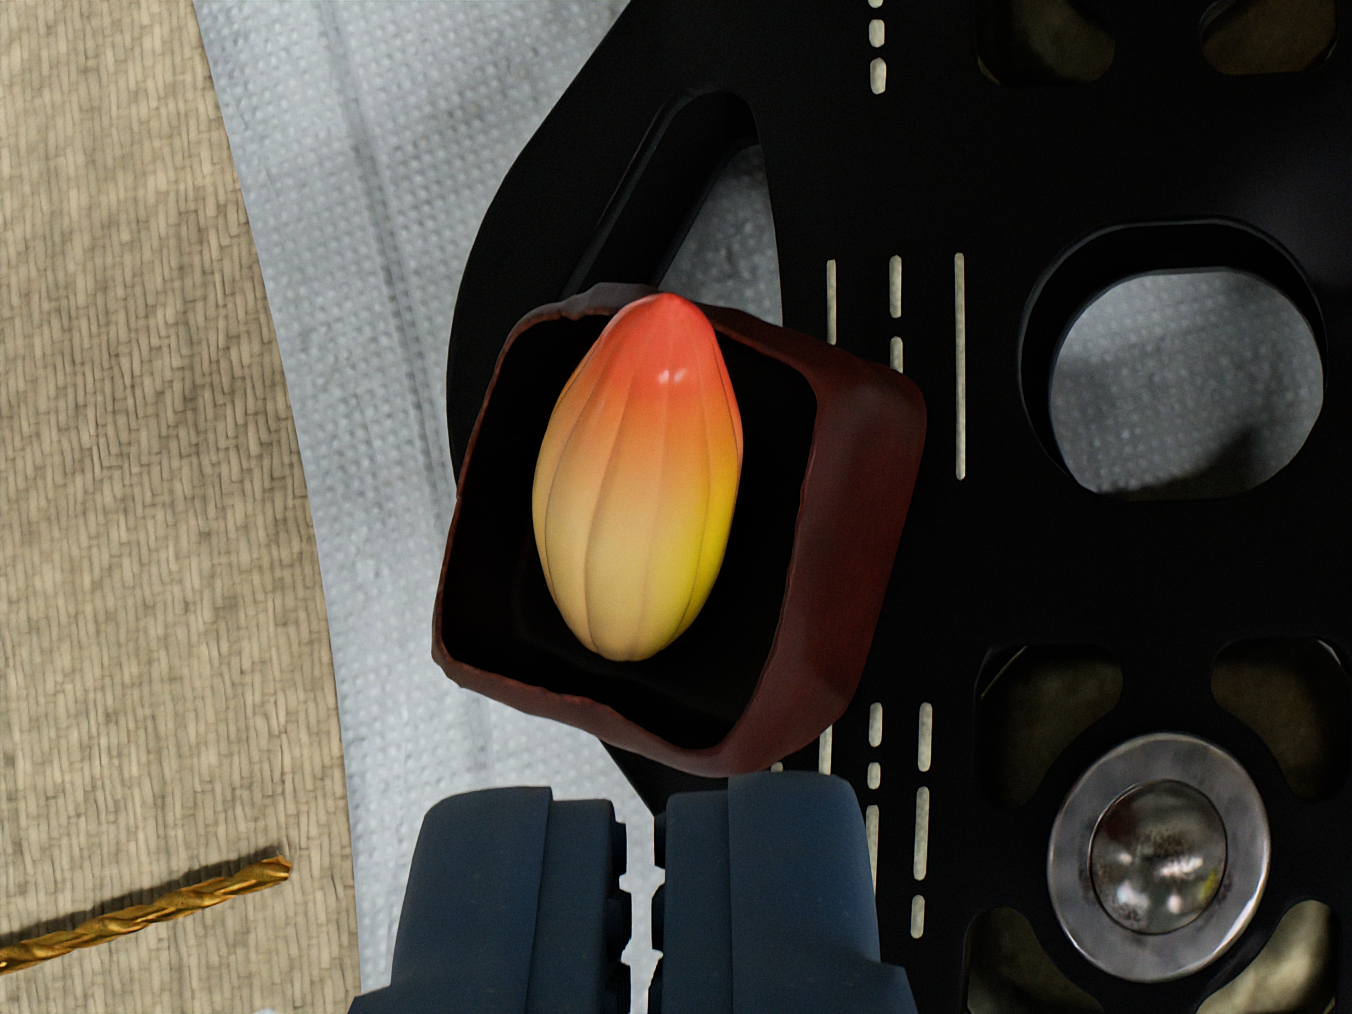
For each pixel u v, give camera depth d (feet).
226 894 0.801
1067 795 0.610
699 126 0.776
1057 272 0.726
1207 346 0.729
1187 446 0.727
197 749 0.827
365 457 0.818
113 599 0.844
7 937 0.840
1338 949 0.582
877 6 0.672
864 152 0.668
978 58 0.678
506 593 0.664
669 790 0.677
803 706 0.590
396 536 0.811
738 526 0.632
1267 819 0.584
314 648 0.818
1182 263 0.708
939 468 0.646
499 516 0.657
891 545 0.631
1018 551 0.632
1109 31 0.649
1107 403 0.738
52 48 0.884
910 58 0.665
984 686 0.718
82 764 0.840
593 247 0.719
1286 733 0.608
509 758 0.786
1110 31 0.646
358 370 0.823
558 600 0.612
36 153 0.879
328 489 0.821
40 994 0.833
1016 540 0.633
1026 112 0.648
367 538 0.814
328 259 0.833
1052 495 0.630
